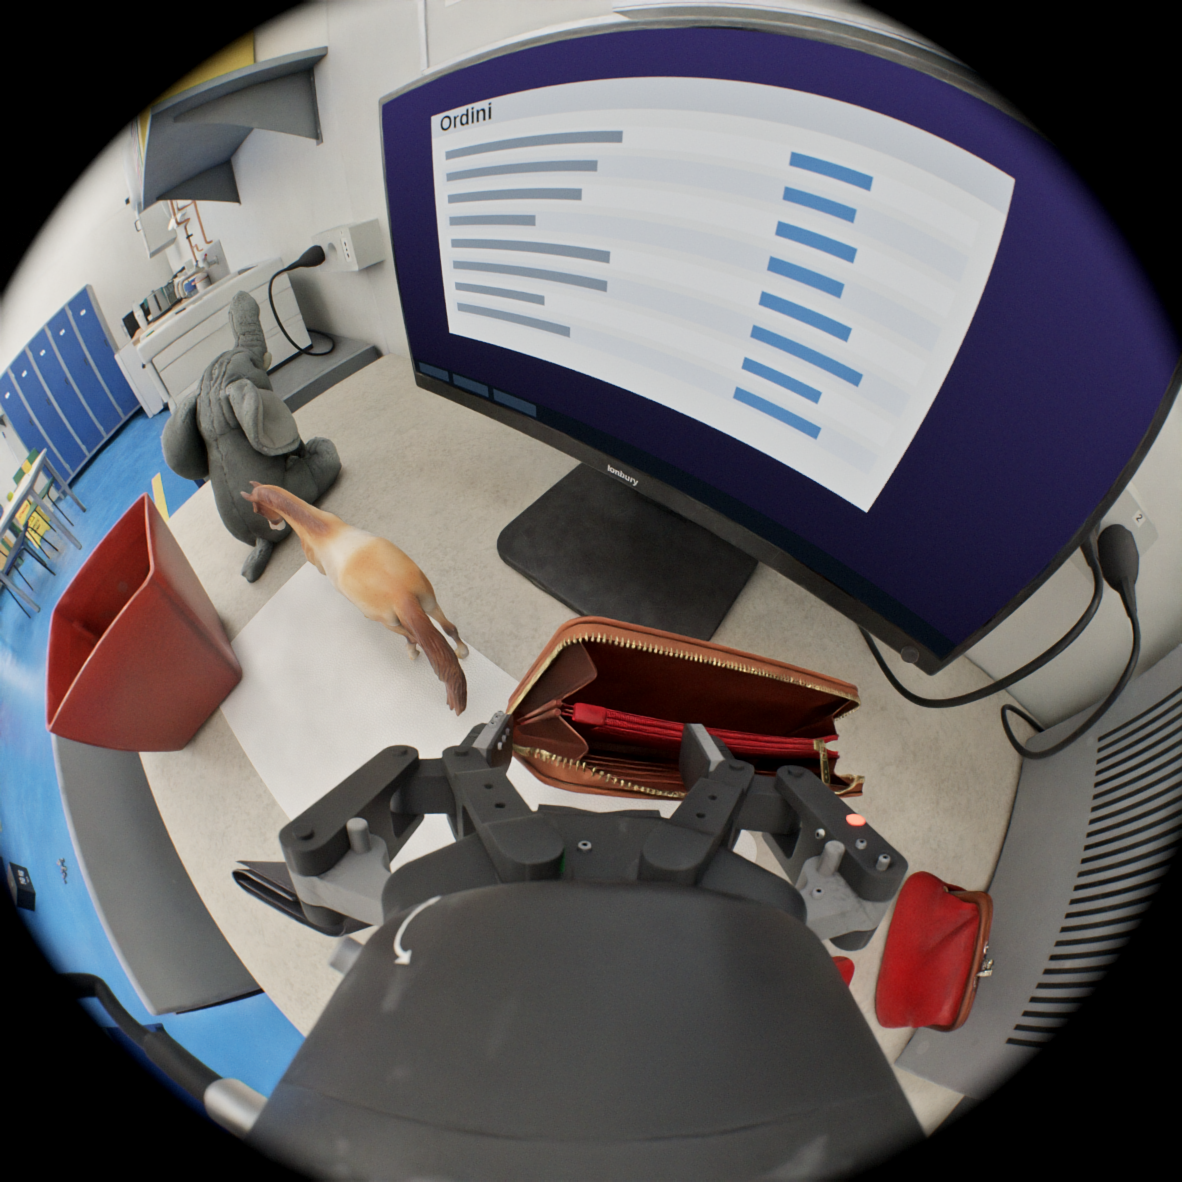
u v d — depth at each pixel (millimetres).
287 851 59
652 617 357
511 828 72
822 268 125
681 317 187
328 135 304
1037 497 111
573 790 131
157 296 1256
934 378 123
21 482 925
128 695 192
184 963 154
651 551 395
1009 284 69
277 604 373
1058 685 250
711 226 140
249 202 541
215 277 1118
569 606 369
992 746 279
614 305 205
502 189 178
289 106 212
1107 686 186
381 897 59
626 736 186
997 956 119
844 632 359
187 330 452
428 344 331
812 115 70
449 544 416
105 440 2178
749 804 109
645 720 170
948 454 138
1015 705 298
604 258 185
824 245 117
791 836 103
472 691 330
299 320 658
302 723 307
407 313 317
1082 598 193
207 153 274
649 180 137
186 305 539
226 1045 353
